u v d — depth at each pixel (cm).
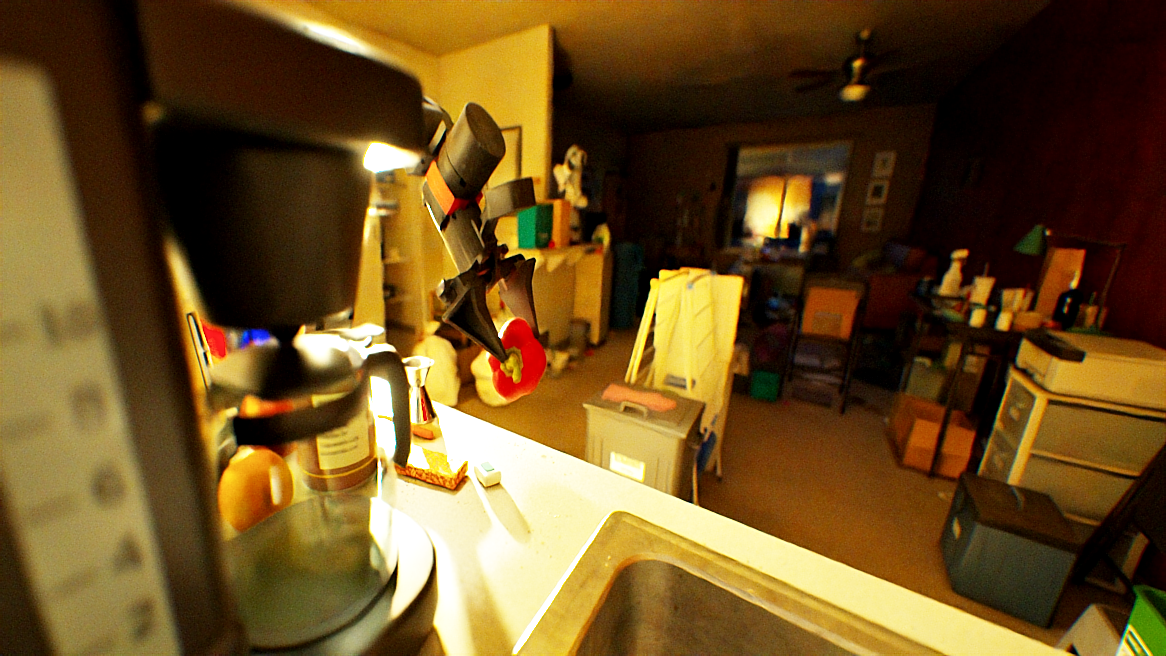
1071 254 225.8
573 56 450.5
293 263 23.1
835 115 703.2
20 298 12.0
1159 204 189.2
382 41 398.3
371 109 21.3
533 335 54.6
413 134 24.1
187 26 14.5
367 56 20.8
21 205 11.8
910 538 198.9
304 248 23.1
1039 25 341.8
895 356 391.7
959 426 256.4
